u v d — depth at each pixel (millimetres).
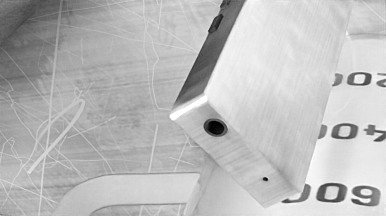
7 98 337
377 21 280
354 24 283
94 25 307
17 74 328
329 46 239
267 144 199
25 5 257
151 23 301
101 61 316
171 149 332
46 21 311
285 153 202
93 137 338
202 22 296
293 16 232
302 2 239
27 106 336
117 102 325
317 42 235
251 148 195
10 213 375
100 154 342
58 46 316
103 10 303
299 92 218
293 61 222
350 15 257
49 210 368
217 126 197
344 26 251
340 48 243
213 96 192
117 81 319
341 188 222
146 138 332
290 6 234
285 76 216
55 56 319
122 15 302
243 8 217
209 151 198
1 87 334
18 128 344
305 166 205
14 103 337
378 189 221
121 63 314
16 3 253
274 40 220
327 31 242
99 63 316
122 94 322
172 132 327
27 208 370
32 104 335
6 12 256
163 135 329
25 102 336
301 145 208
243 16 215
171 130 327
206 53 209
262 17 221
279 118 207
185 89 200
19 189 364
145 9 299
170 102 319
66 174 353
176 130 326
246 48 210
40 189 361
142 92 319
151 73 314
